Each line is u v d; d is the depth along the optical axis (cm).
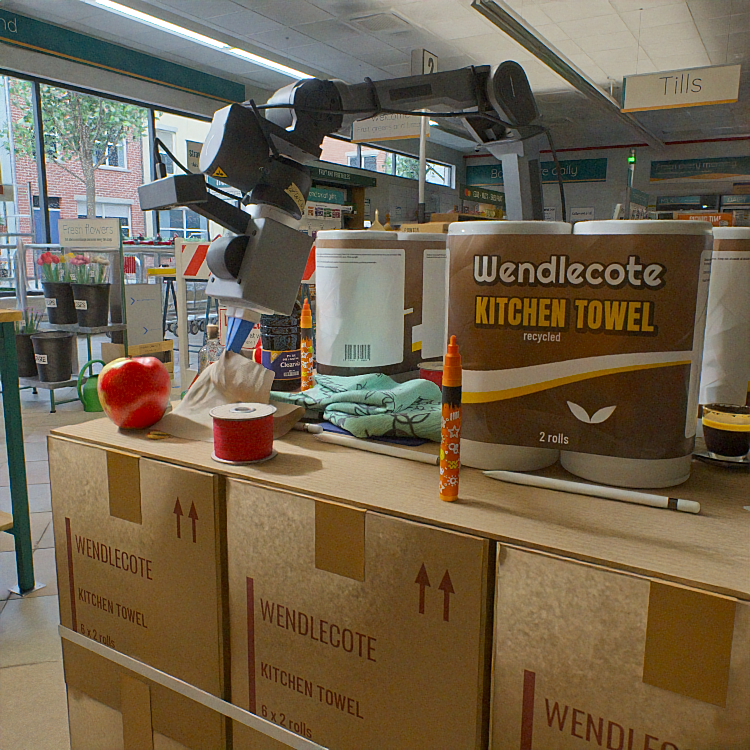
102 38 750.1
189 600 67.1
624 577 44.4
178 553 66.9
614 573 44.8
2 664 158.8
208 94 888.4
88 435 74.1
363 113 77.4
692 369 57.7
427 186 1442.8
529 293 59.2
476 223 60.3
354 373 93.5
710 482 60.7
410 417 72.3
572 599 46.4
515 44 759.6
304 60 829.6
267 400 71.3
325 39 745.9
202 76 876.7
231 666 65.4
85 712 79.8
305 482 59.7
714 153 1339.8
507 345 60.5
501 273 59.7
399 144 1325.5
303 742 61.4
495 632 49.9
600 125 1234.5
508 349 60.5
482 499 56.0
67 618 78.7
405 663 54.5
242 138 69.8
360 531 54.9
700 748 43.3
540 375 60.0
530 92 87.7
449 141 1426.9
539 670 48.5
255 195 73.5
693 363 57.7
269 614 61.7
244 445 64.2
